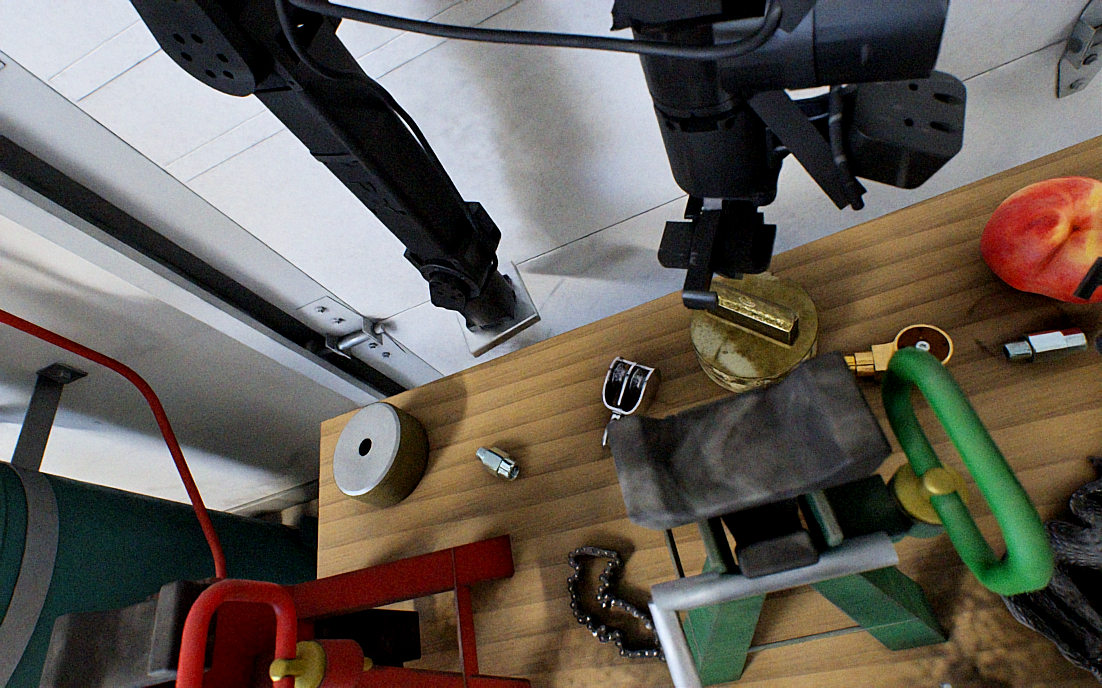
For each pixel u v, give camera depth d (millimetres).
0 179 469
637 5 208
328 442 663
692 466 214
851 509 232
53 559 699
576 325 878
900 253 498
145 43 429
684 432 220
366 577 395
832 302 503
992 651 367
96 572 741
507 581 510
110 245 544
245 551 980
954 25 538
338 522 609
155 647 256
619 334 573
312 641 297
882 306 485
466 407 608
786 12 201
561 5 459
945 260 481
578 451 537
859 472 192
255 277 666
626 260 761
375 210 454
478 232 499
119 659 282
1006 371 430
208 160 523
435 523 563
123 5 407
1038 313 438
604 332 581
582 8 464
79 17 408
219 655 293
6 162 507
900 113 249
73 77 441
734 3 219
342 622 393
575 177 620
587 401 555
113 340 807
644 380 507
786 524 240
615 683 443
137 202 550
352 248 655
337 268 679
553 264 742
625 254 750
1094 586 358
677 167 301
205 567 889
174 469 1199
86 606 718
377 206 446
